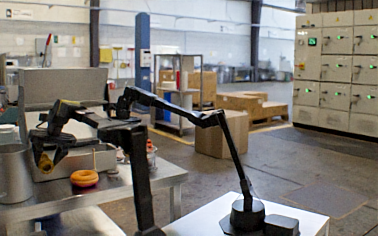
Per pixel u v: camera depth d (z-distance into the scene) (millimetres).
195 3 16212
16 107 2111
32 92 1192
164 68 15439
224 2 17410
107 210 2581
